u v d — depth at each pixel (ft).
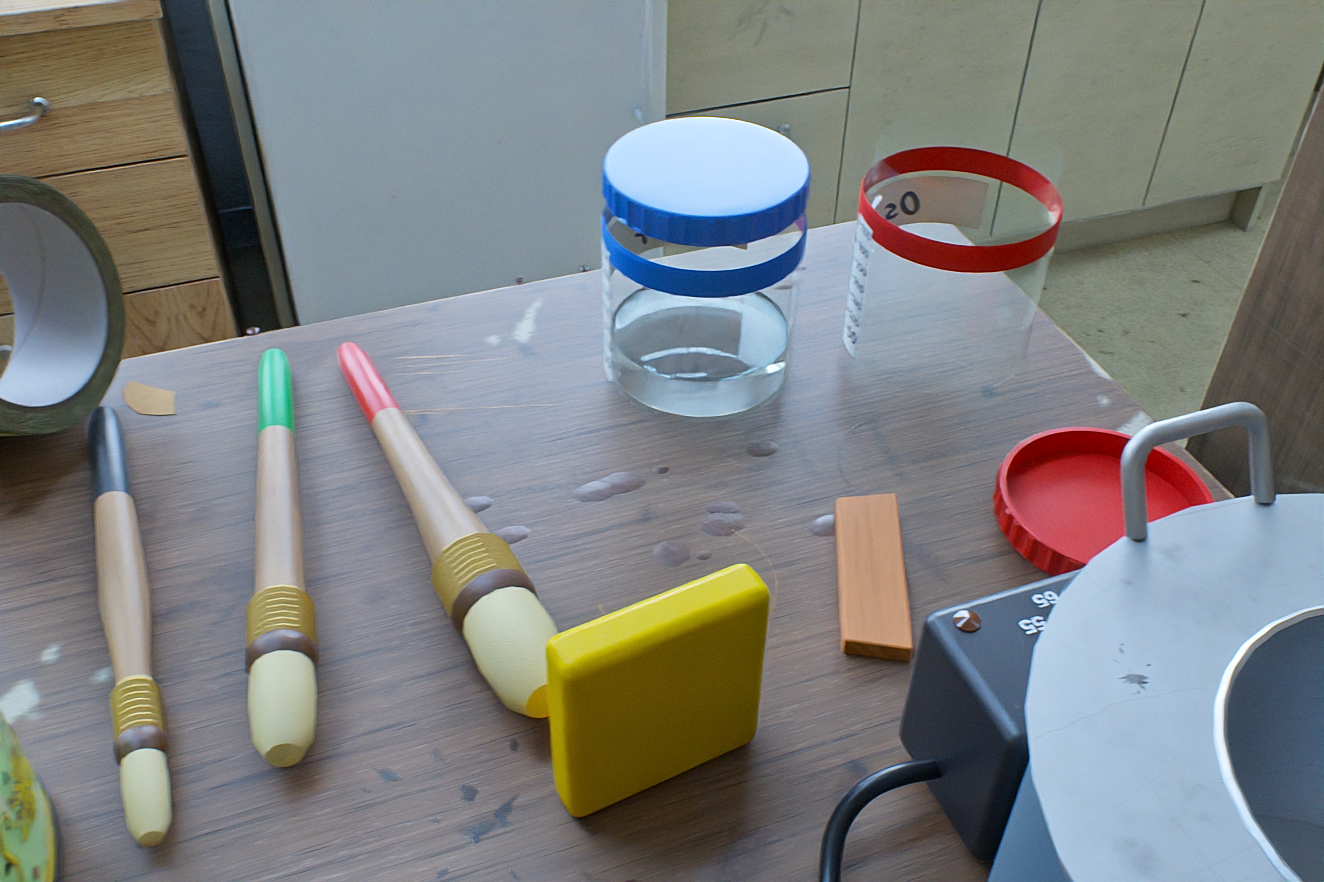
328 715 1.454
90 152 4.727
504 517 1.704
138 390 1.901
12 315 5.022
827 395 1.912
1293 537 1.047
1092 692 0.923
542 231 5.776
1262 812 1.168
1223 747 0.879
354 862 1.313
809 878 1.305
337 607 1.579
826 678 1.503
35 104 4.522
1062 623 0.975
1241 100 7.104
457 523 1.565
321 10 4.810
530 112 5.381
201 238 5.096
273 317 7.107
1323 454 1.850
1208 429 1.042
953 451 1.818
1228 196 7.903
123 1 4.379
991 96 6.467
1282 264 1.845
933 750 1.327
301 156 5.148
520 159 5.505
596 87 5.416
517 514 1.709
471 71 5.174
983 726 1.208
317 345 1.994
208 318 5.332
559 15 5.155
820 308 2.087
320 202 5.304
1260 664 0.990
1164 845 0.828
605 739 1.275
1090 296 7.359
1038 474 1.772
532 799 1.373
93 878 1.296
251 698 1.392
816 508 1.724
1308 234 1.787
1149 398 6.641
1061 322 7.157
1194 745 0.886
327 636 1.543
